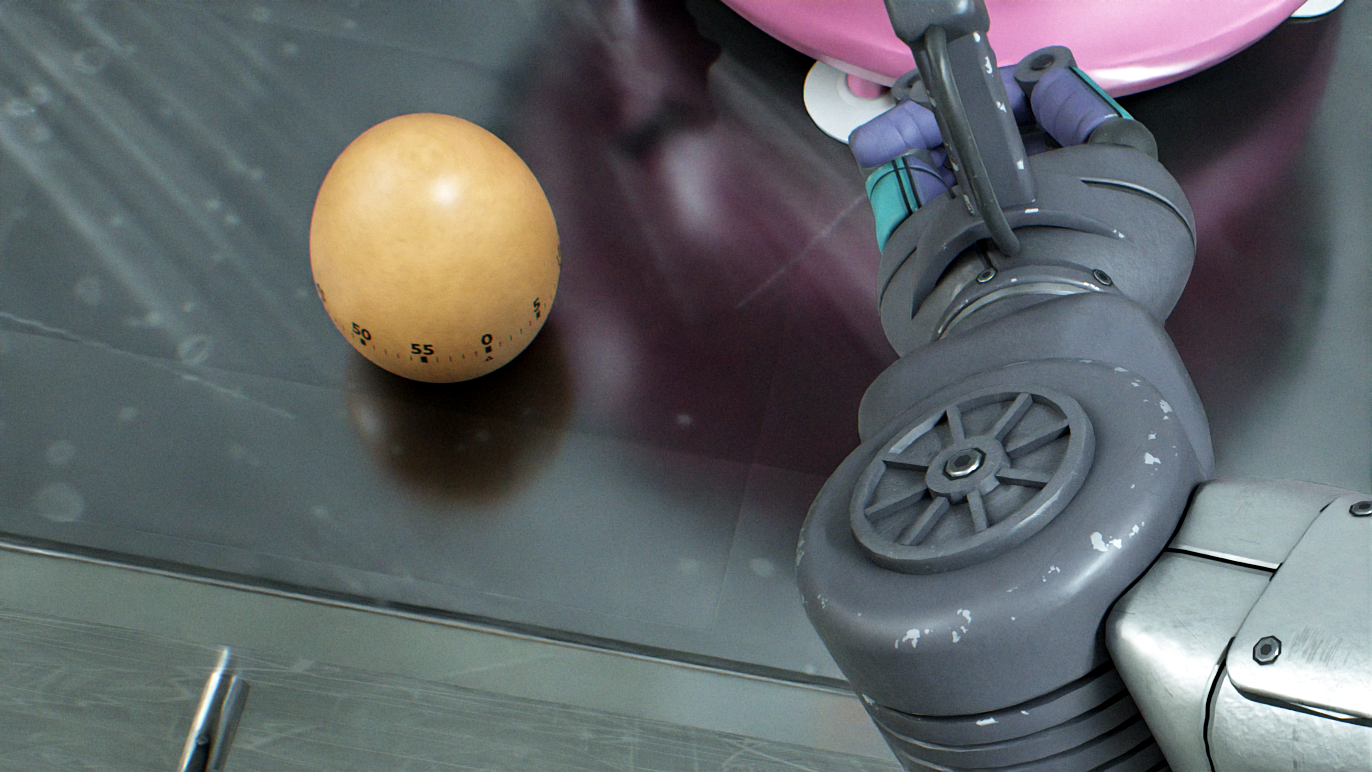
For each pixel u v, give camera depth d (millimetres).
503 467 726
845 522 407
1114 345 437
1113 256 476
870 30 743
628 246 763
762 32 803
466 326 694
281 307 738
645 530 723
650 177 774
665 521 725
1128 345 440
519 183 694
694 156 780
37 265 732
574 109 781
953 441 409
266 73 771
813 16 745
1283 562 380
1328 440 768
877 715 405
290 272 743
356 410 727
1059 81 517
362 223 677
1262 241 796
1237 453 762
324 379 730
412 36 784
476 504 719
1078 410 402
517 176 694
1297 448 765
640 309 754
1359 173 813
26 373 717
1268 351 779
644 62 792
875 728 727
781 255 769
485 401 734
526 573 712
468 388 735
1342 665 362
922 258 481
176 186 750
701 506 729
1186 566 385
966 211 478
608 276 757
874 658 390
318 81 772
